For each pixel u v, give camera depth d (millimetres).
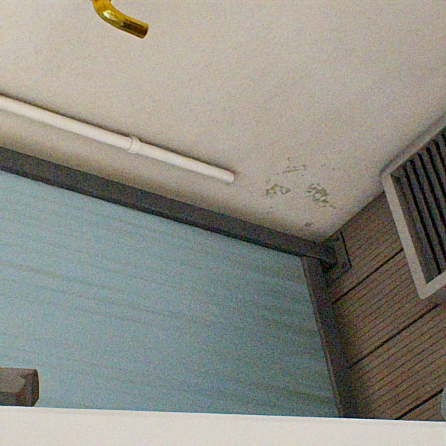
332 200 1886
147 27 1334
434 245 1664
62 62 1510
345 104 1675
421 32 1564
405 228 1728
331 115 1692
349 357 1833
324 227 1954
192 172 1762
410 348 1711
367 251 1870
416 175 1755
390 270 1804
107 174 1735
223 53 1541
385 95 1671
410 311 1734
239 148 1728
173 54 1528
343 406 1687
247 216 1889
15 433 110
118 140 1632
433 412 1629
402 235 1729
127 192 1689
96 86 1560
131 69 1541
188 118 1649
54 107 1585
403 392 1697
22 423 113
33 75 1523
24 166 1583
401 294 1764
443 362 1640
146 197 1710
